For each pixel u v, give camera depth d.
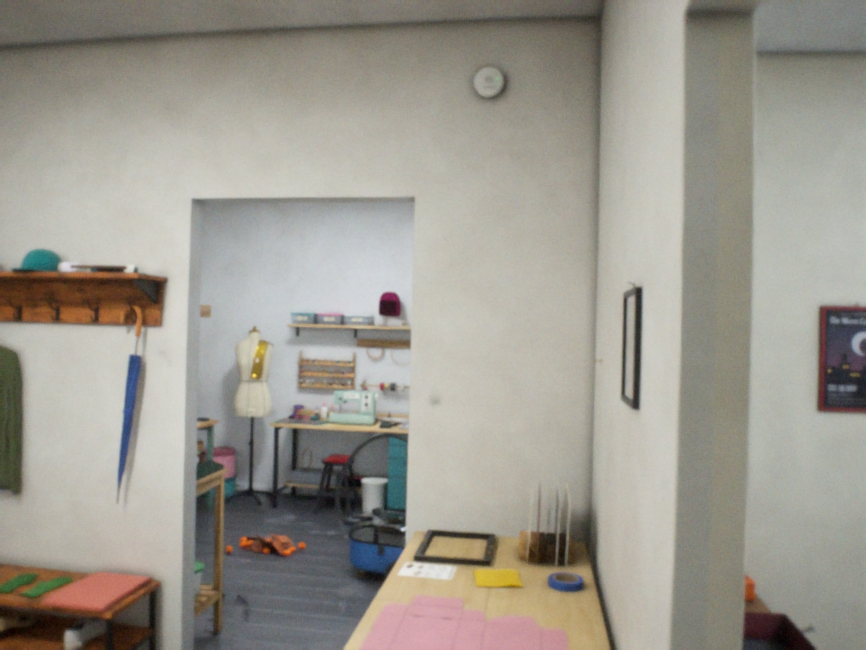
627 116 1.931
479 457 2.871
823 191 3.058
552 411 2.830
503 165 2.873
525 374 2.848
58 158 3.178
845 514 3.025
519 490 2.845
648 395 1.480
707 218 1.173
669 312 1.270
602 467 2.397
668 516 1.223
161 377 3.084
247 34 3.048
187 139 3.083
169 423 3.076
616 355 2.080
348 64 2.977
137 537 3.092
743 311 1.162
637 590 1.539
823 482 3.041
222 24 2.982
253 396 6.310
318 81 2.996
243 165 3.041
